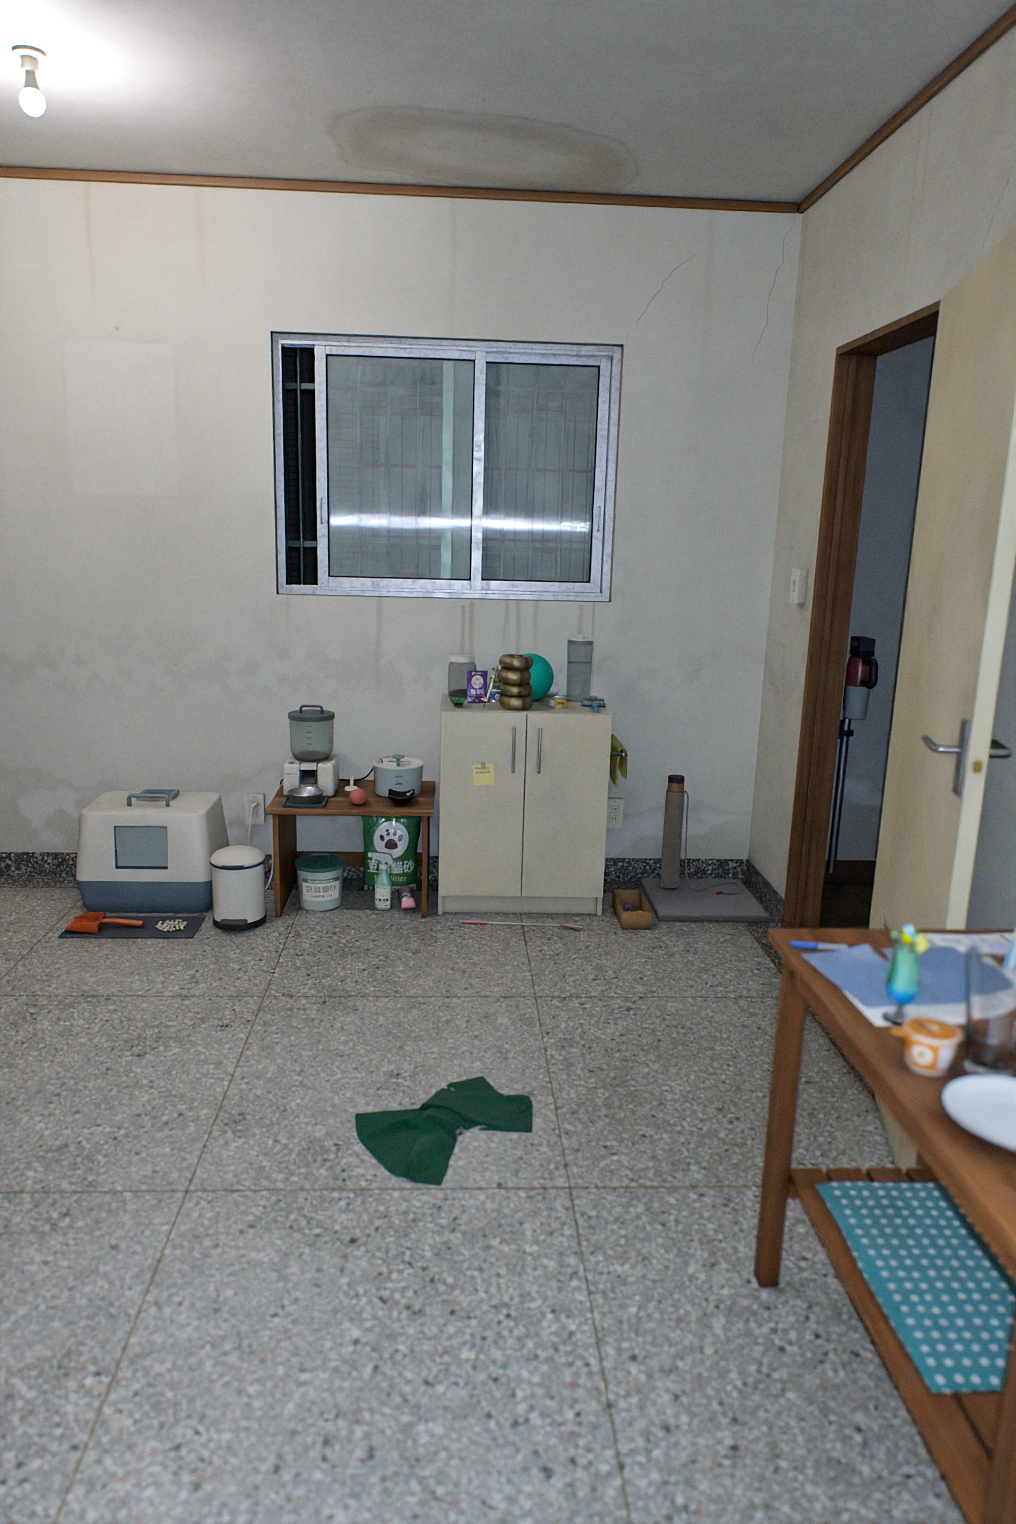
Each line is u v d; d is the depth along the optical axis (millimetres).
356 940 3609
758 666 4123
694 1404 1725
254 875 3651
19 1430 1641
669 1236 2135
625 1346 1844
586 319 3793
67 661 3980
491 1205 2218
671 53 2593
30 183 3598
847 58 2594
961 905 2046
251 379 3781
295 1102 2590
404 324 3765
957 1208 1860
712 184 3557
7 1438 1626
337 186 3630
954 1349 1537
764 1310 1939
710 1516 1529
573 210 3707
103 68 2771
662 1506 1543
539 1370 1786
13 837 4128
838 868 4337
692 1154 2419
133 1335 1838
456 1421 1680
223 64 2727
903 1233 1792
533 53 2614
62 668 3985
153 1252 2047
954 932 1894
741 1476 1596
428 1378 1763
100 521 3868
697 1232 2150
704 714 4157
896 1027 1519
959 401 2267
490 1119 2529
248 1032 2938
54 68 2780
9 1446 1612
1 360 3724
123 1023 2971
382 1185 2274
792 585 3681
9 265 3654
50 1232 2096
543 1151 2415
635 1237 2129
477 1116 2539
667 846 4094
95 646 3973
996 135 2411
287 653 4016
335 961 3431
